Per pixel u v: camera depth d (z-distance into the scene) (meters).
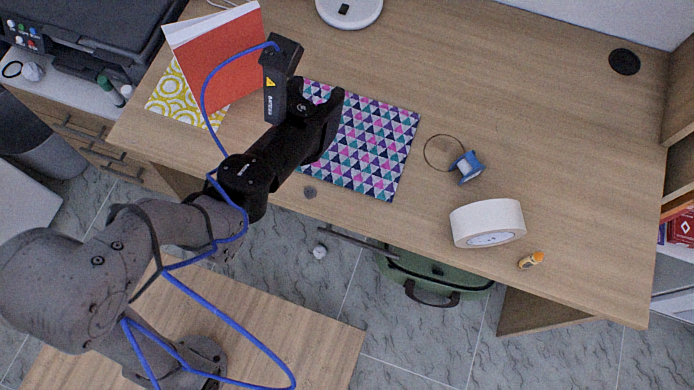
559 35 1.012
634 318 0.805
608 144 0.922
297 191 0.866
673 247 1.178
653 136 0.932
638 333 1.523
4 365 1.426
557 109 0.947
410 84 0.956
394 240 0.839
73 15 0.956
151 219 0.365
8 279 0.295
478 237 0.824
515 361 1.480
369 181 0.872
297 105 0.666
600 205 0.876
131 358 0.442
